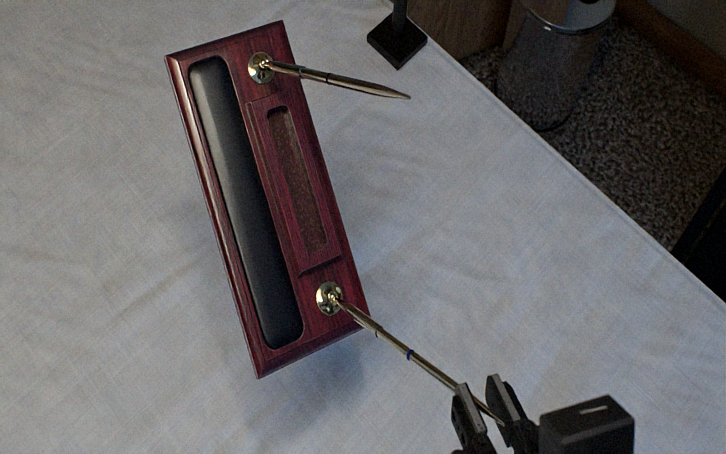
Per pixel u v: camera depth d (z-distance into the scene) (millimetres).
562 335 806
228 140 625
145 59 959
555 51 1769
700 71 2076
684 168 1956
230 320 800
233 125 629
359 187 883
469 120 934
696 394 781
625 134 1999
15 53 956
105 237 840
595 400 372
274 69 616
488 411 493
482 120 935
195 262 830
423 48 986
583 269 844
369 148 909
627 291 833
